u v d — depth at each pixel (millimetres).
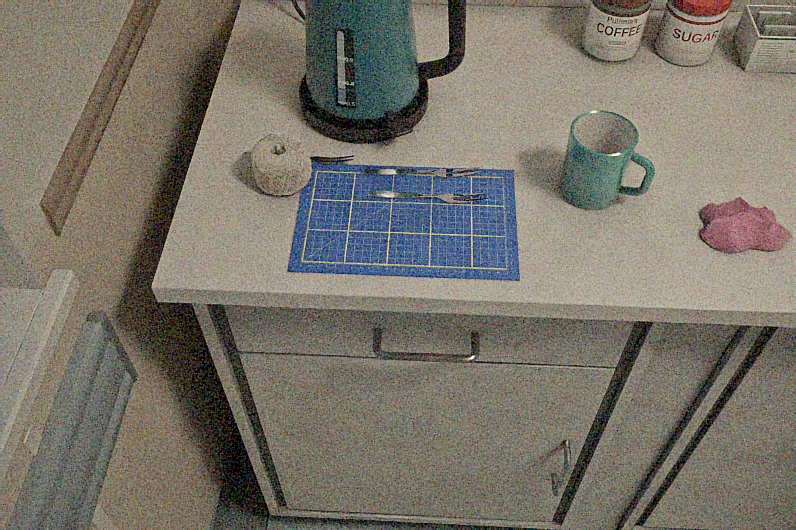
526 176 993
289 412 1204
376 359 1067
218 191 979
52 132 824
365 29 921
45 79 805
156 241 1153
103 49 943
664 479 1347
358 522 1622
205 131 1049
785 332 965
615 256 909
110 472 1014
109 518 1010
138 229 1079
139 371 1104
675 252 913
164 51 1156
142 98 1076
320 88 1004
